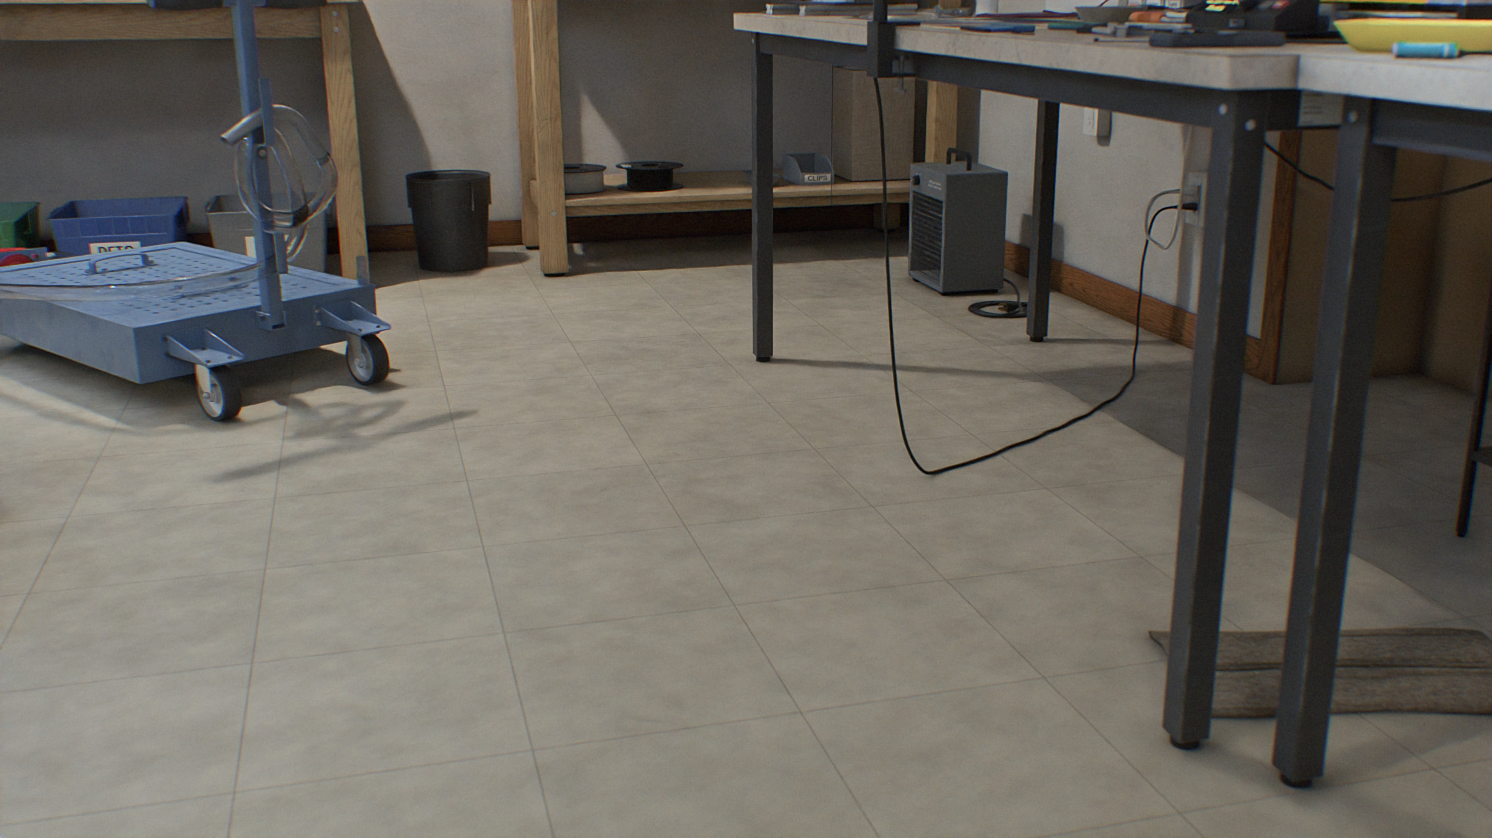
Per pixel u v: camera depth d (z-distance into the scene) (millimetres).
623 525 2209
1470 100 1129
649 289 3906
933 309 3670
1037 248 3270
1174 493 2350
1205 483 1471
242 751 1560
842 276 4081
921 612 1905
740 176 4508
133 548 2118
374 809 1451
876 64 2123
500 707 1655
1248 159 1384
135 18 3581
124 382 2994
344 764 1534
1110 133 3564
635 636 1835
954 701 1670
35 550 2110
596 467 2473
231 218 3805
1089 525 2211
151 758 1545
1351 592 1969
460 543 2138
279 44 4212
